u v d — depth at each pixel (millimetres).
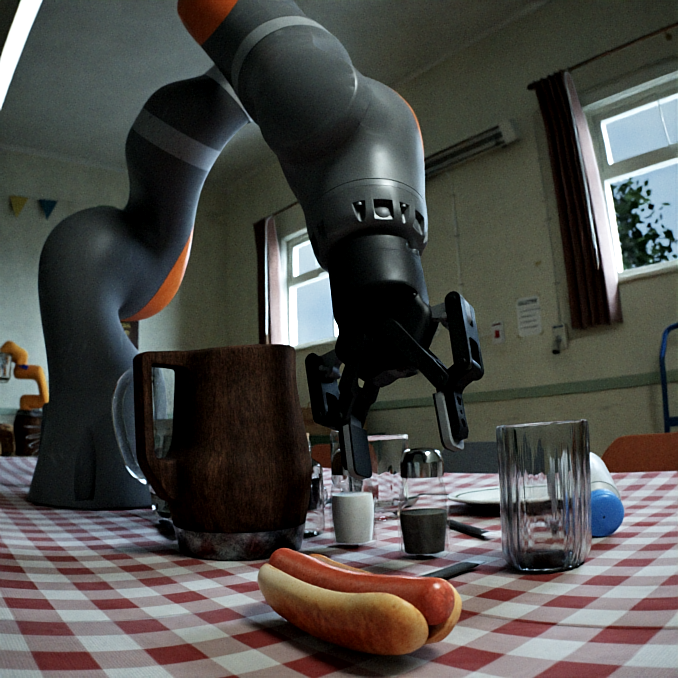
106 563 411
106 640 240
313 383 453
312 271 4685
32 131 4243
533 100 3116
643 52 2580
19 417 2060
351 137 462
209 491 438
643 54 2580
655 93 2544
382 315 439
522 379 3067
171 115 754
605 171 2803
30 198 4515
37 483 727
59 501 695
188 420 465
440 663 223
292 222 4884
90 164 4910
